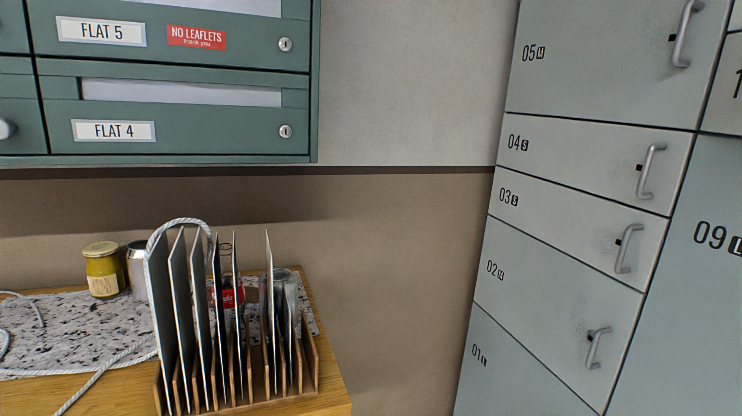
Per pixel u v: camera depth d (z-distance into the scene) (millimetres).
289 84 517
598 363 672
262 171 805
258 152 530
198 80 476
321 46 767
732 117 452
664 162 551
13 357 528
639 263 595
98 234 729
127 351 554
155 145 482
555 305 770
